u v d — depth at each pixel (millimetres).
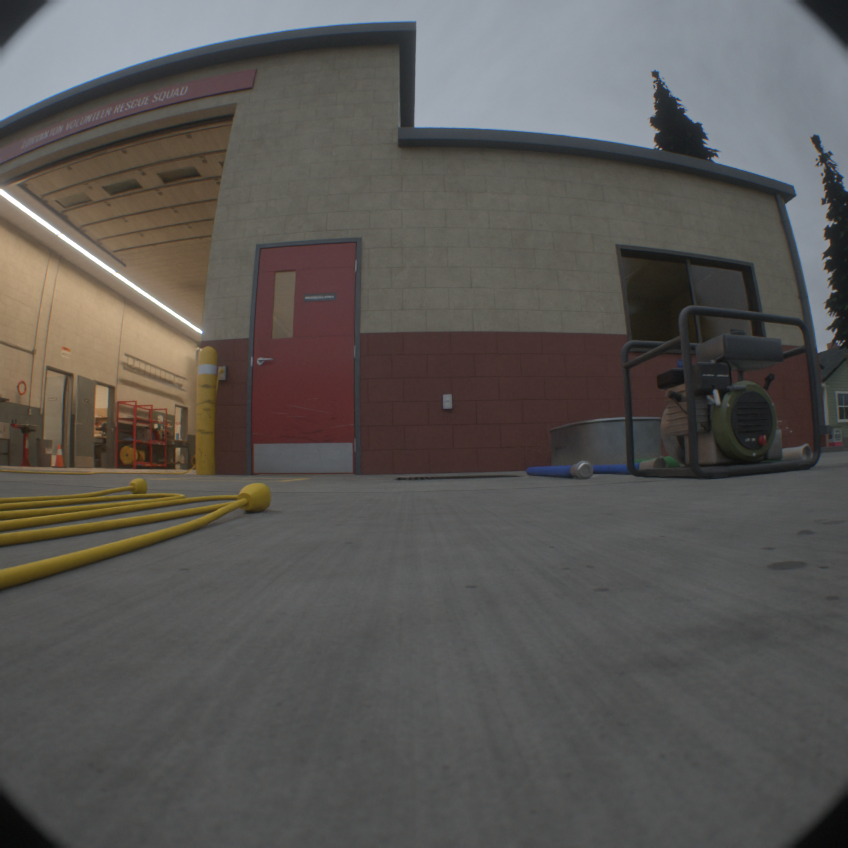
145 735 81
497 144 4557
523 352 4450
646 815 56
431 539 410
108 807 52
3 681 83
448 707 109
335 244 4497
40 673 95
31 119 4495
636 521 451
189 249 9554
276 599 213
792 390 4511
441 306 4467
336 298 4450
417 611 199
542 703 108
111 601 179
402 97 5849
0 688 78
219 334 4394
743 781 57
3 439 6509
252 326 4400
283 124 4614
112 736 76
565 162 4649
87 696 91
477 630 171
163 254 9593
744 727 75
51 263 8301
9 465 6640
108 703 91
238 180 4540
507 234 4549
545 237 4559
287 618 184
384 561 314
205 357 4008
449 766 81
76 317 9557
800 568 190
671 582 211
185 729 88
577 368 4452
